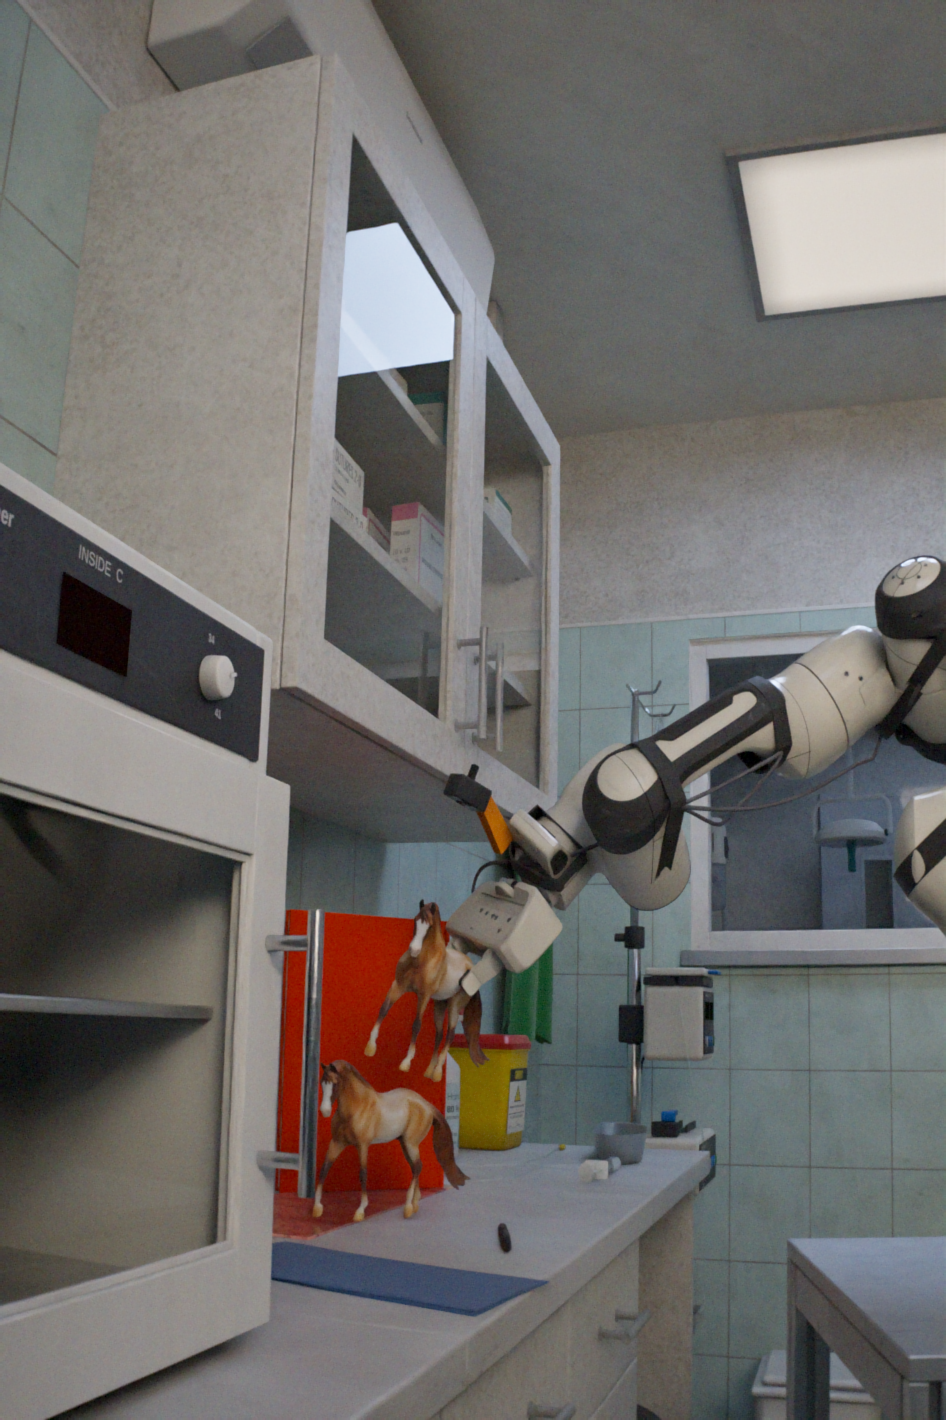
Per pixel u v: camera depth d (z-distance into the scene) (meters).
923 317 2.752
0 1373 0.557
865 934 2.929
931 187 2.285
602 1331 1.353
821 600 3.111
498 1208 1.470
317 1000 0.825
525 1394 1.066
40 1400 0.583
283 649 1.163
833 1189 2.821
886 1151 2.799
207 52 1.499
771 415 3.249
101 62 1.398
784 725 1.341
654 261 2.603
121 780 0.688
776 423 3.240
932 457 3.088
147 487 1.251
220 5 1.454
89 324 1.322
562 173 2.332
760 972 2.976
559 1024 3.109
